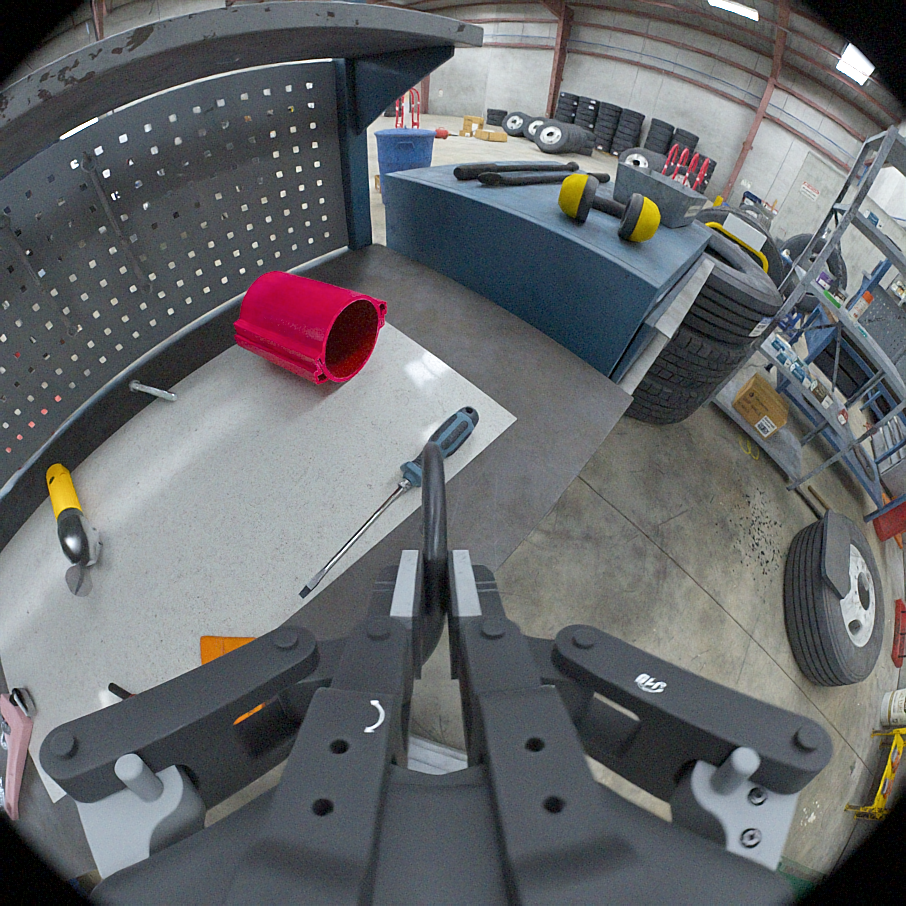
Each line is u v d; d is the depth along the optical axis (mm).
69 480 271
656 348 655
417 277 551
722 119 5786
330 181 476
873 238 461
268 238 478
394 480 340
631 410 1483
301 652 52
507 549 311
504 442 375
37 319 227
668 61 5201
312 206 492
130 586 244
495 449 370
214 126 263
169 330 442
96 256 261
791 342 1725
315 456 348
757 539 1214
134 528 278
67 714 141
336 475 338
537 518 330
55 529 252
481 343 462
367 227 585
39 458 300
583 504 1279
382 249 609
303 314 323
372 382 408
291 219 483
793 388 1607
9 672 127
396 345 446
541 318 542
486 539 315
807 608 854
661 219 560
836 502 1364
